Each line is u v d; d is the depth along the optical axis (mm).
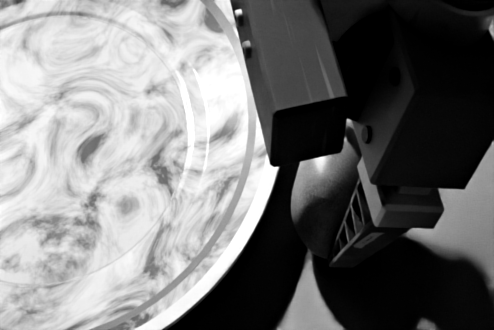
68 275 570
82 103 629
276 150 434
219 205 580
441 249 582
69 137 616
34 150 612
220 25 643
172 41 650
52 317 550
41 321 548
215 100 624
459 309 564
